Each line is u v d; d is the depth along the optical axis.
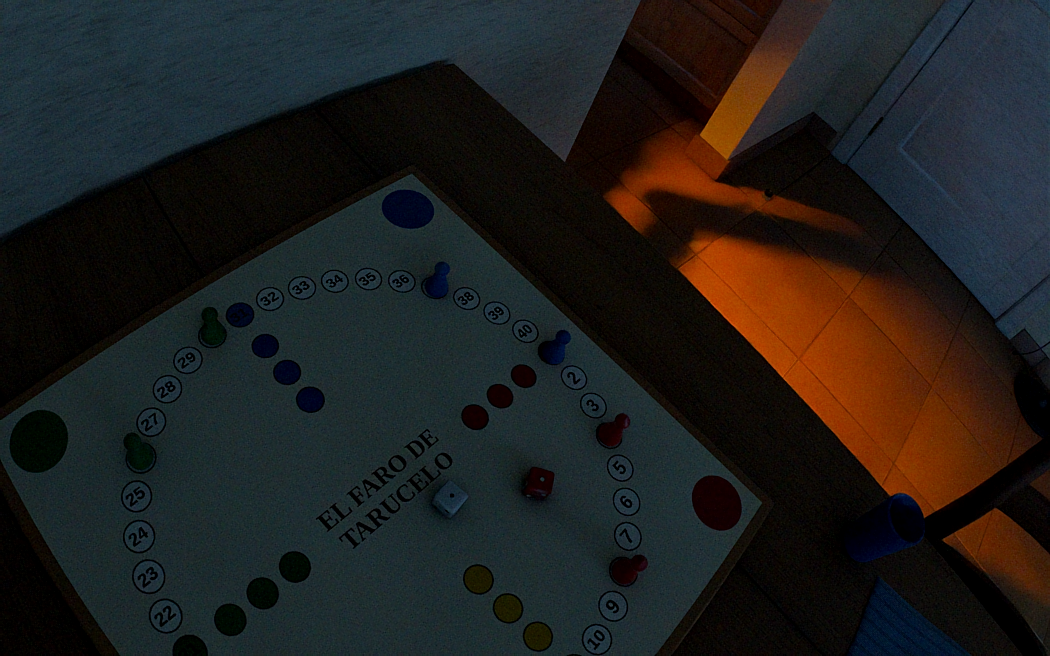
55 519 0.304
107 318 0.393
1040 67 1.637
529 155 0.607
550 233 0.558
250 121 0.531
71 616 0.289
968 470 1.665
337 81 0.574
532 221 0.560
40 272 0.391
